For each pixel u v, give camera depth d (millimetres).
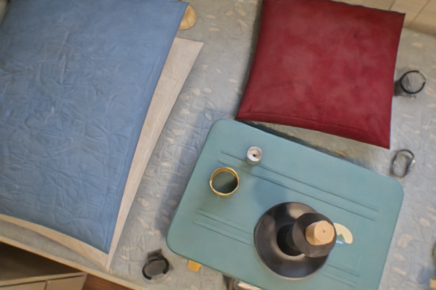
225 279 1029
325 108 1039
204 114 1145
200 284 1027
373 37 1071
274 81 1057
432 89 1149
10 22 972
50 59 924
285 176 937
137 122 932
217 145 960
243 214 917
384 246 892
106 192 887
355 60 1050
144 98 943
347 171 937
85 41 927
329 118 1043
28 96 901
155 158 1115
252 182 936
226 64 1184
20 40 945
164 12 1011
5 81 919
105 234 872
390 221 906
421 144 1109
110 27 951
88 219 865
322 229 610
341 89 1035
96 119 892
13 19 973
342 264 884
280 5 1107
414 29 1238
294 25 1077
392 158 1100
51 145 872
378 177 932
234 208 921
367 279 875
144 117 958
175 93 1086
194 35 1211
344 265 884
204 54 1194
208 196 929
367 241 896
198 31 1214
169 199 1085
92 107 894
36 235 1068
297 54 1057
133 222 1071
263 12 1135
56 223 867
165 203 1082
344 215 912
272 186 932
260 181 936
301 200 922
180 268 1038
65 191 864
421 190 1076
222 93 1160
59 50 925
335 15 1080
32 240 1067
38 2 982
